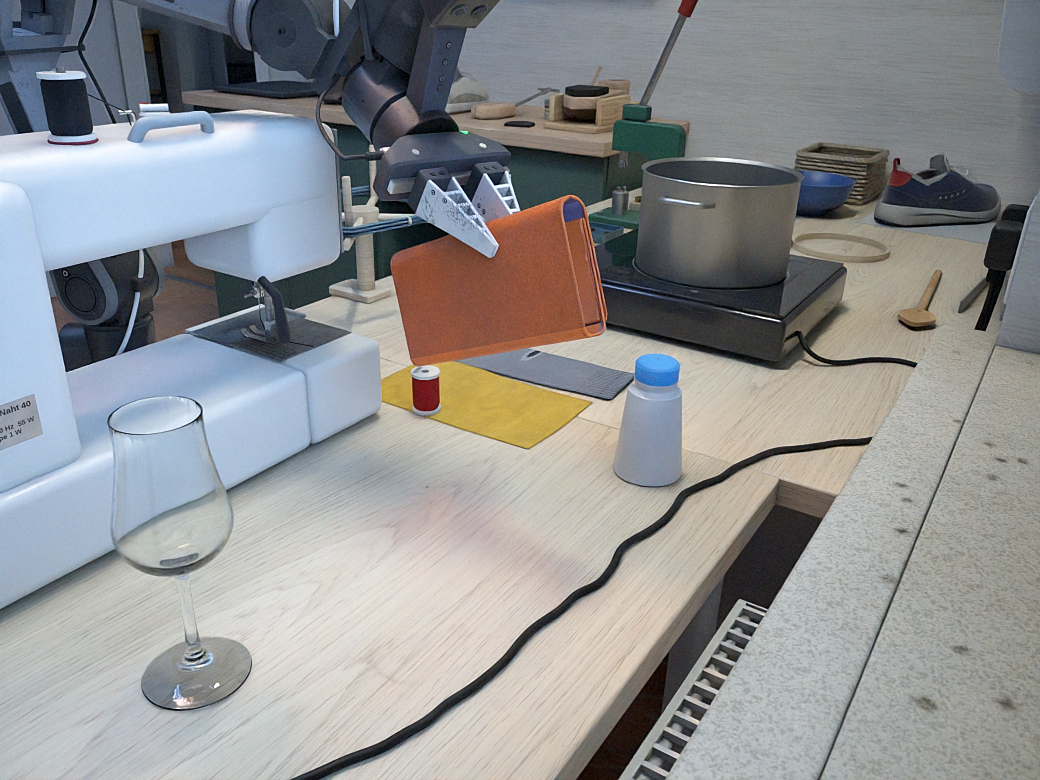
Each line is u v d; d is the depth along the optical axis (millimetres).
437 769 478
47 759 477
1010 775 267
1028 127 1848
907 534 388
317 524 695
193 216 652
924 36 1896
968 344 611
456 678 542
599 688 537
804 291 1080
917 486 427
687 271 1081
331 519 702
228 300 2821
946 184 1685
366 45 651
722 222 1044
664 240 1088
